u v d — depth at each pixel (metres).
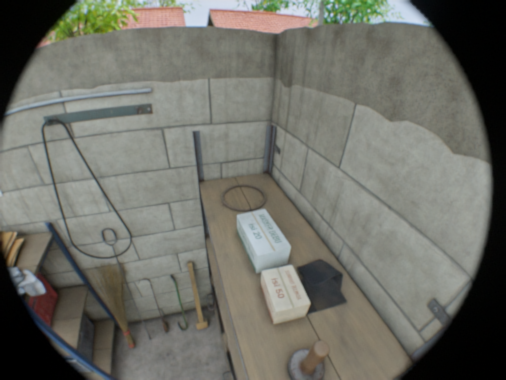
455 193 0.344
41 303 1.028
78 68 0.743
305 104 0.780
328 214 0.744
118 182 1.043
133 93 0.844
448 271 0.362
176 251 1.403
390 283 0.512
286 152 0.983
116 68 0.789
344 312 0.551
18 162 0.836
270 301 0.531
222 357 1.522
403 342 0.470
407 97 0.407
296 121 0.859
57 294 1.208
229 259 0.703
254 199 0.986
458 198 0.339
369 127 0.522
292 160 0.939
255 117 1.070
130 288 1.475
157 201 1.164
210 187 1.065
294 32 0.760
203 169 1.142
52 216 1.023
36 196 0.943
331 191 0.710
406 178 0.443
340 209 0.678
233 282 0.632
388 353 0.450
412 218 0.440
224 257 0.709
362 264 0.612
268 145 1.115
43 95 0.746
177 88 0.899
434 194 0.385
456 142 0.327
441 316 0.364
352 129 0.579
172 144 1.023
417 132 0.402
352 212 0.627
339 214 0.686
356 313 0.547
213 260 1.174
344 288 0.614
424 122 0.383
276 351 0.473
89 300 1.430
